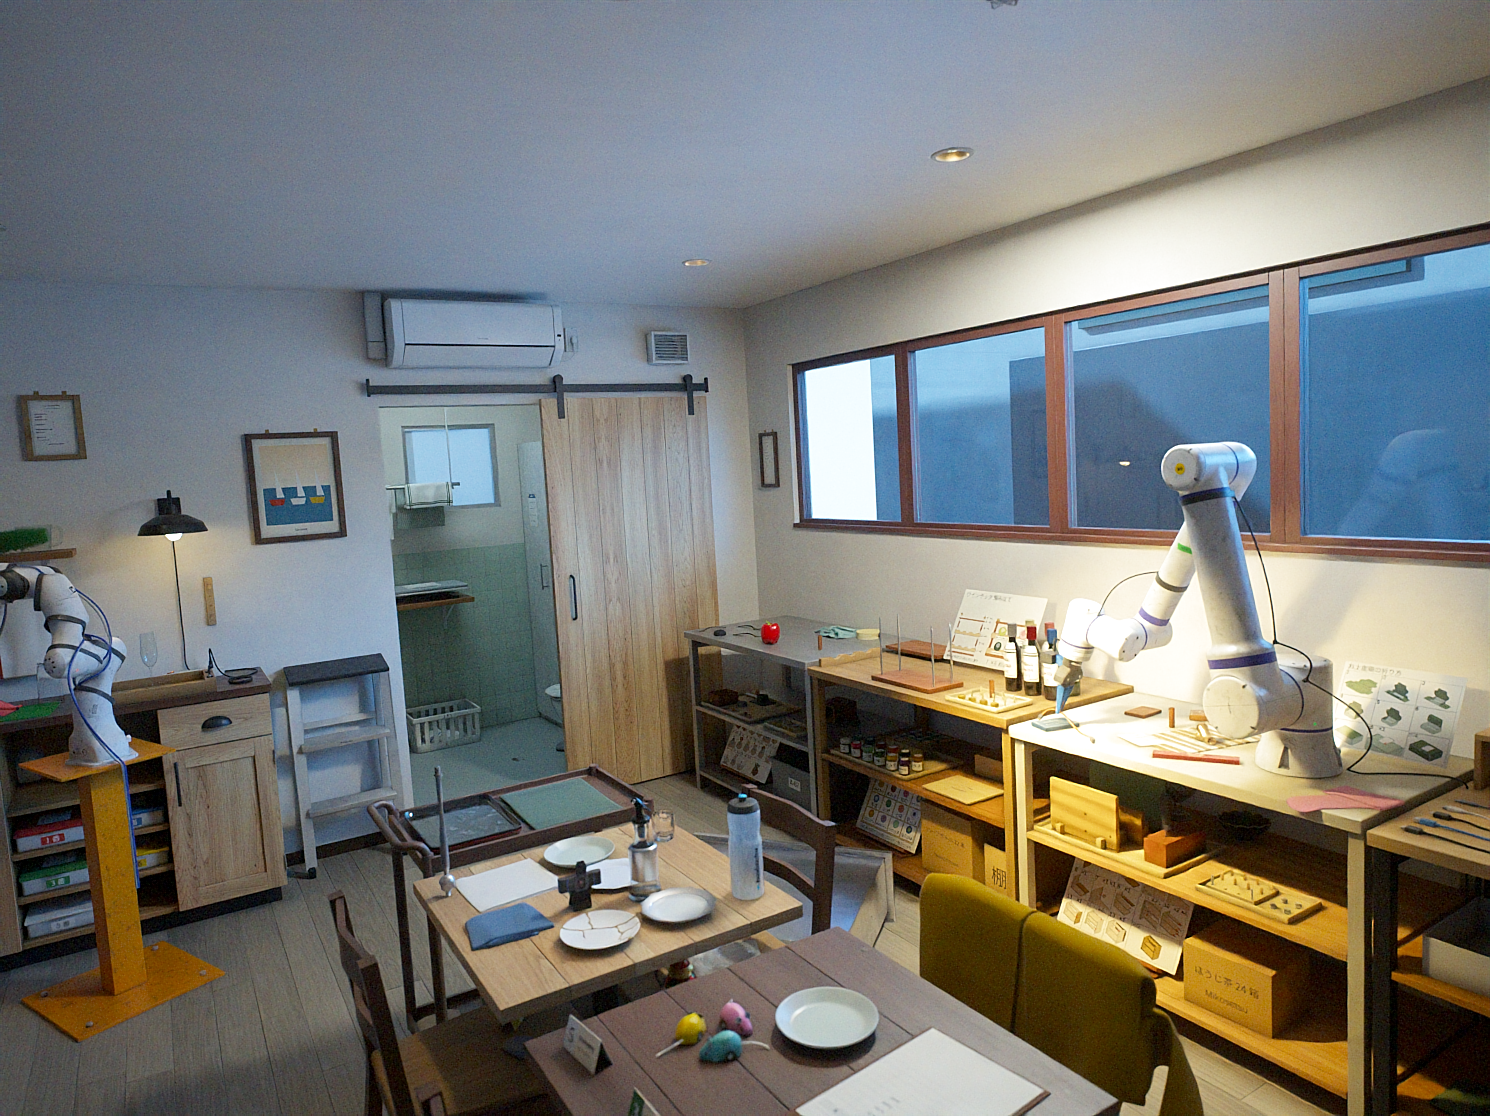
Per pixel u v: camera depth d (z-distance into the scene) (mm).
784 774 4409
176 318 3926
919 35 1954
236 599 4087
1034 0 1828
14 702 3687
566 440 4770
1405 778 2409
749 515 5408
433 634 6205
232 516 4065
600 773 2993
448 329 4289
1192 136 2714
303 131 2291
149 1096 2677
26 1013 3147
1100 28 1969
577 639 4850
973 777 3595
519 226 3285
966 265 3883
